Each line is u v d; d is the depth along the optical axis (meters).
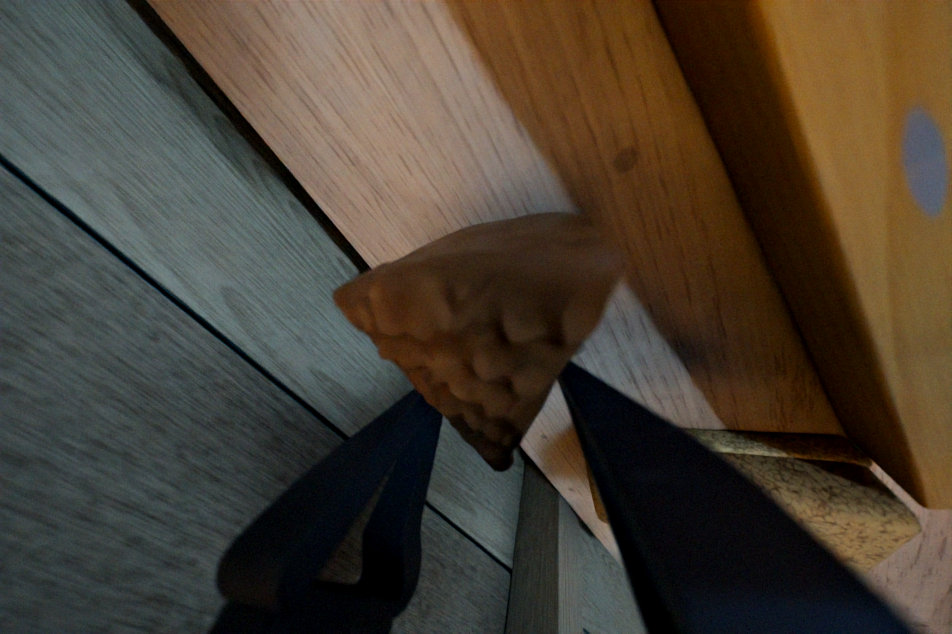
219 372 0.114
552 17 0.069
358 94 0.095
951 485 0.079
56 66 0.108
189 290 0.116
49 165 0.097
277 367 0.133
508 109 0.083
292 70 0.097
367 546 0.076
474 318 0.057
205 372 0.111
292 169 0.123
